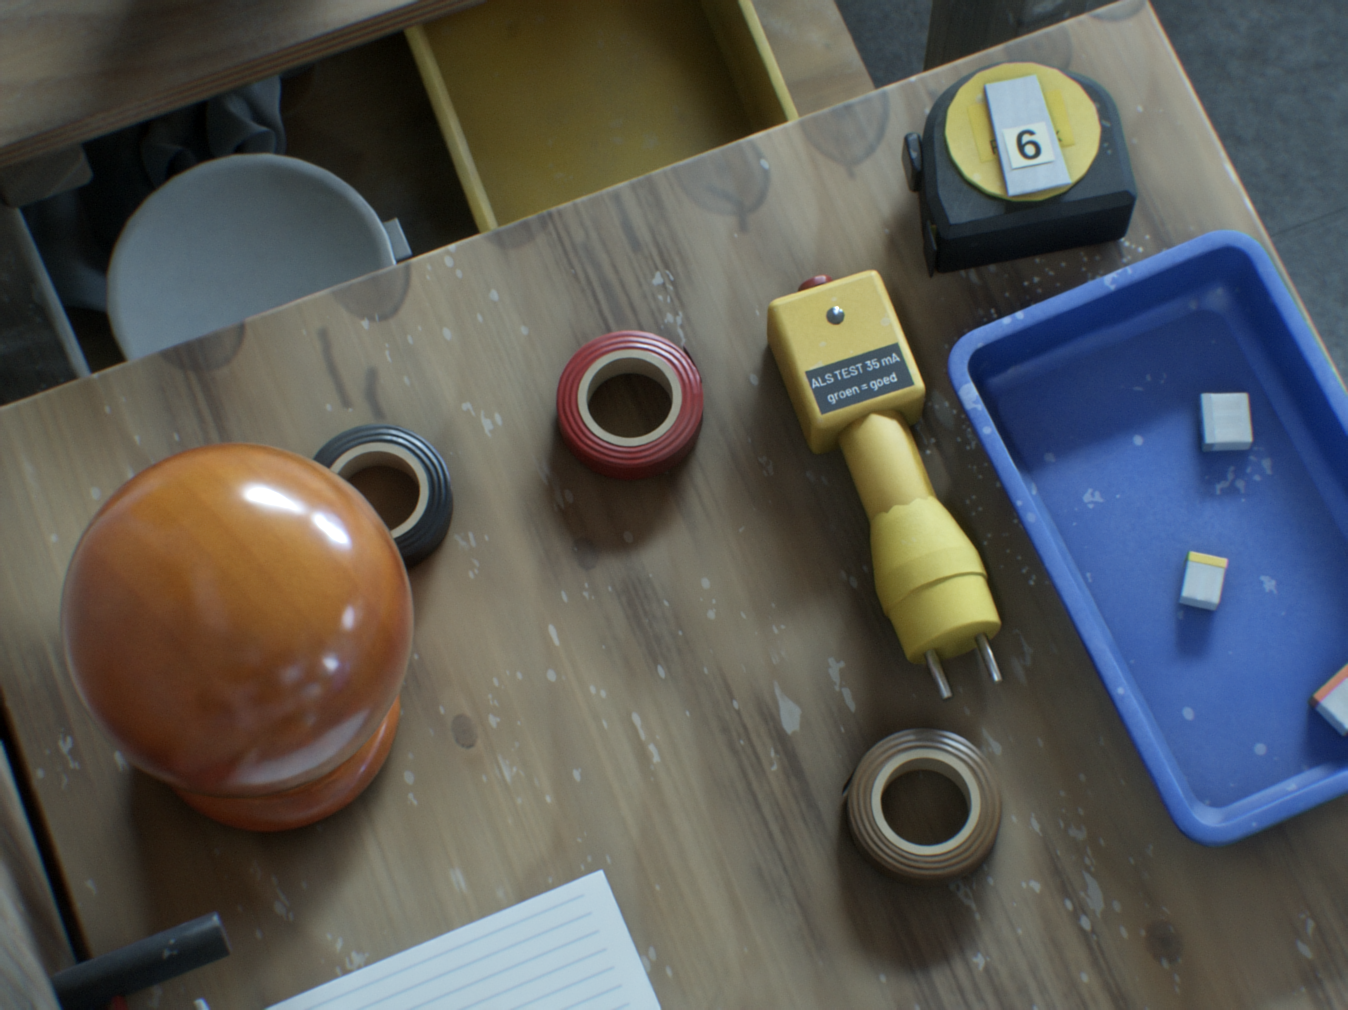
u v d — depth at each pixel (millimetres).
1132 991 1141
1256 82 2232
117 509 1049
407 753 1171
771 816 1163
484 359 1225
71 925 1183
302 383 1221
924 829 1161
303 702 1034
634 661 1183
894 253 1240
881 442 1182
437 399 1219
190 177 1848
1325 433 1198
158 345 1815
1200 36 2244
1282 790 1162
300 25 1274
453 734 1173
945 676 1161
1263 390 1217
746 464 1210
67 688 1180
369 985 1140
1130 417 1213
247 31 1273
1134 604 1187
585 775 1168
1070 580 1162
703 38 1995
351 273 1830
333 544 1040
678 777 1168
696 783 1167
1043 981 1142
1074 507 1201
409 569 1195
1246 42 2243
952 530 1169
